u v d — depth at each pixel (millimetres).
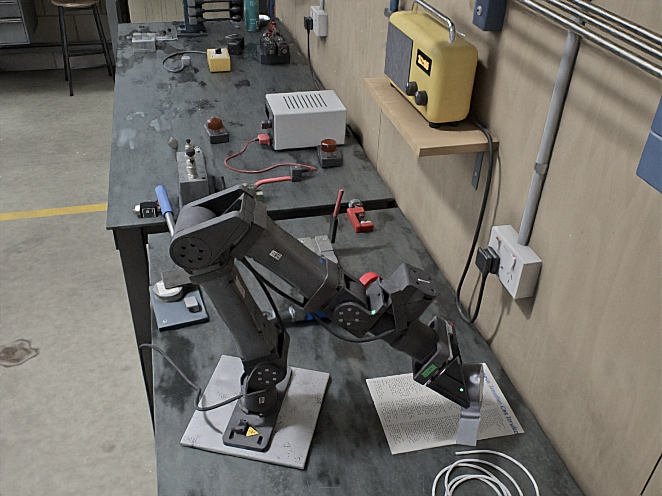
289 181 1800
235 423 1078
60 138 3992
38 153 3820
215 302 954
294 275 928
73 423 2204
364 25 1870
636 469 900
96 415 2234
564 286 1022
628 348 887
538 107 1036
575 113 943
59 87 4670
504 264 1135
